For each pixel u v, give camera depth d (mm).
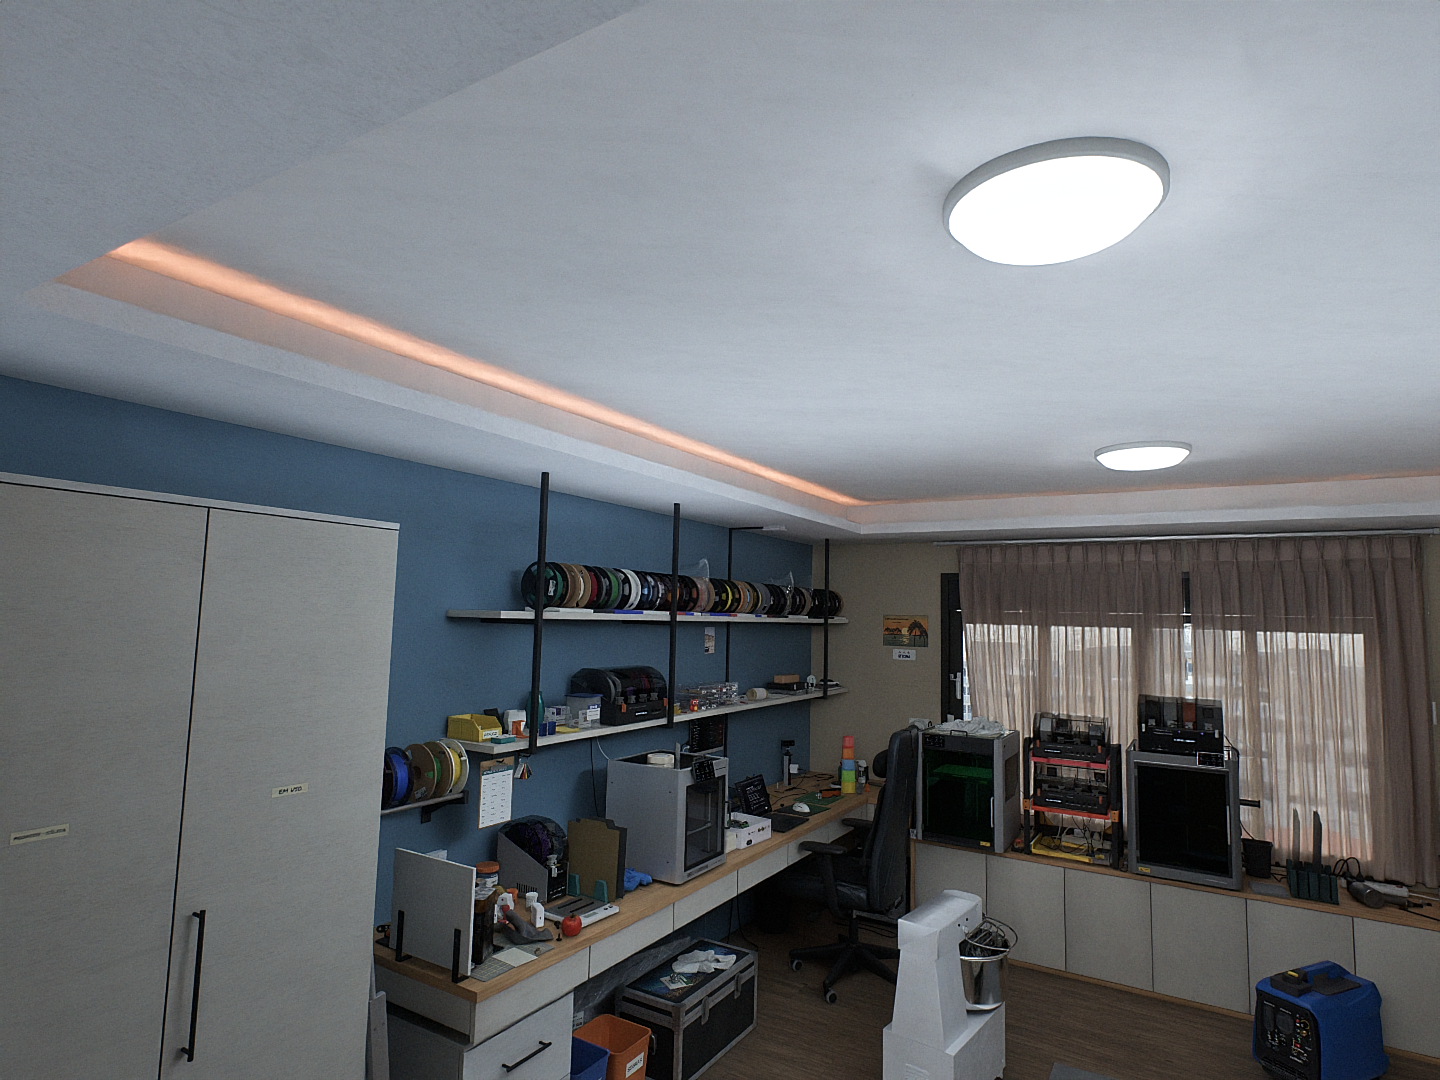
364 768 2113
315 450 2604
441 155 1303
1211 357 2181
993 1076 3172
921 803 4654
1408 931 3581
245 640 1861
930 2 955
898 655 5471
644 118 1192
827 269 1692
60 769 1555
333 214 1508
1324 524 4024
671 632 3779
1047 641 4971
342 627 2071
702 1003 3279
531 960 2505
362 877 2099
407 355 2338
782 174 1333
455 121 1211
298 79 817
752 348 2201
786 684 4987
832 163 1297
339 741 2055
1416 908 3738
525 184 1385
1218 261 1609
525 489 3407
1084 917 4249
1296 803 4252
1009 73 1074
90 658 1602
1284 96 1107
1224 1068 3417
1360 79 1069
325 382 1964
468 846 3092
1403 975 3575
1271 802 4250
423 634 2943
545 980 2530
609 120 1199
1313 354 2137
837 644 5716
